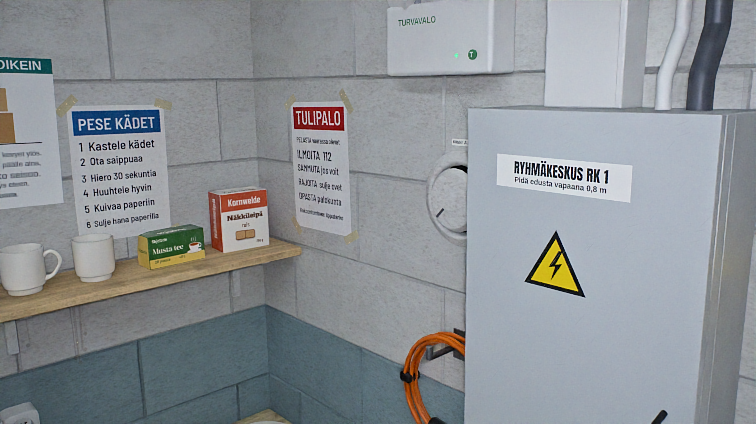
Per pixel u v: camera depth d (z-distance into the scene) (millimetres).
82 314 1414
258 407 1770
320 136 1442
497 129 901
